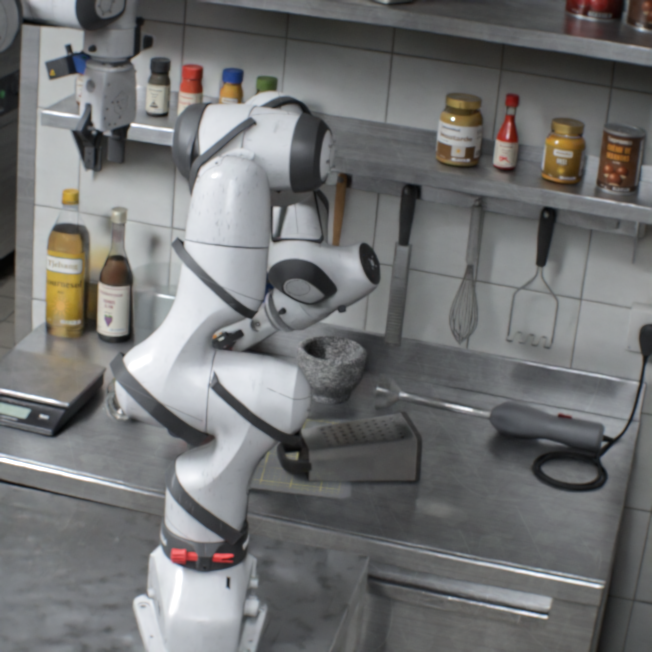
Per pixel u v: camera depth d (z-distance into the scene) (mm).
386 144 2904
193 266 2003
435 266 3002
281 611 2208
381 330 3075
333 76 2928
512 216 2929
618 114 2812
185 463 2089
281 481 2635
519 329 3000
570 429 2827
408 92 2901
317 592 2263
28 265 3230
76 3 2344
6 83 5394
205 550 2082
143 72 3024
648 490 3041
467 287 2999
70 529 2362
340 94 2937
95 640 2095
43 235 3200
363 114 2938
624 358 2964
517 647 2510
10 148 5530
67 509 2418
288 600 2236
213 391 2015
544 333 2990
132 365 2033
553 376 2994
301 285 2445
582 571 2445
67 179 3143
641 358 2955
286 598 2241
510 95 2772
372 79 2911
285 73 2951
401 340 3051
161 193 3100
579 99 2822
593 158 2847
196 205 2011
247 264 2005
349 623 2289
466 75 2862
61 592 2197
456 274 2996
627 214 2705
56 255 3049
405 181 2791
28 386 2795
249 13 2929
